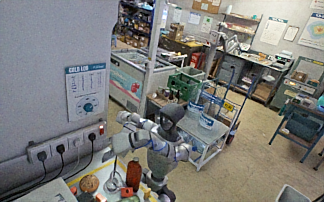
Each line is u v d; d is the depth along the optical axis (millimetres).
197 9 5779
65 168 1118
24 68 774
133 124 1046
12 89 778
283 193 1875
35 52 775
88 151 1240
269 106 4481
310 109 2645
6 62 724
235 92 4875
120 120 1199
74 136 1057
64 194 798
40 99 875
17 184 991
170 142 1067
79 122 1086
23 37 725
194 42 5744
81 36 874
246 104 4364
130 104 3115
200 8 5711
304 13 4110
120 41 7416
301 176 2643
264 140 3243
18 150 912
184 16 6168
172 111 988
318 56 4122
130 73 2923
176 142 1067
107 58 1023
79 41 878
